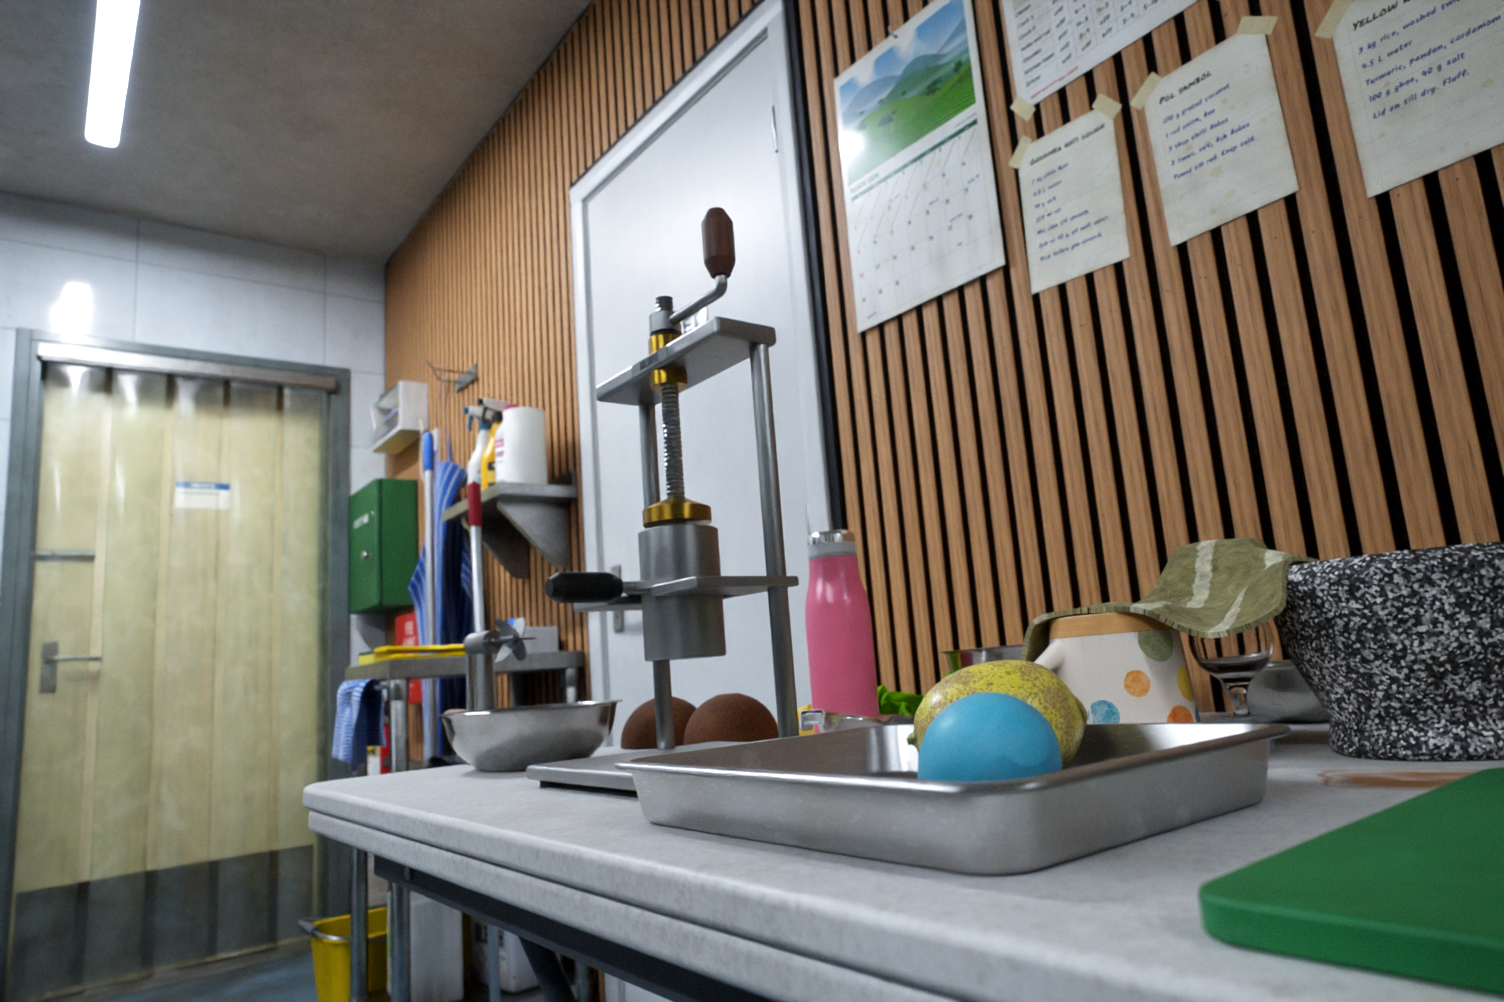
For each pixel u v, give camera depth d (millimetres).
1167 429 1121
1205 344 1088
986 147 1351
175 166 3000
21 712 2926
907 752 653
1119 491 1177
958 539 1369
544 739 920
